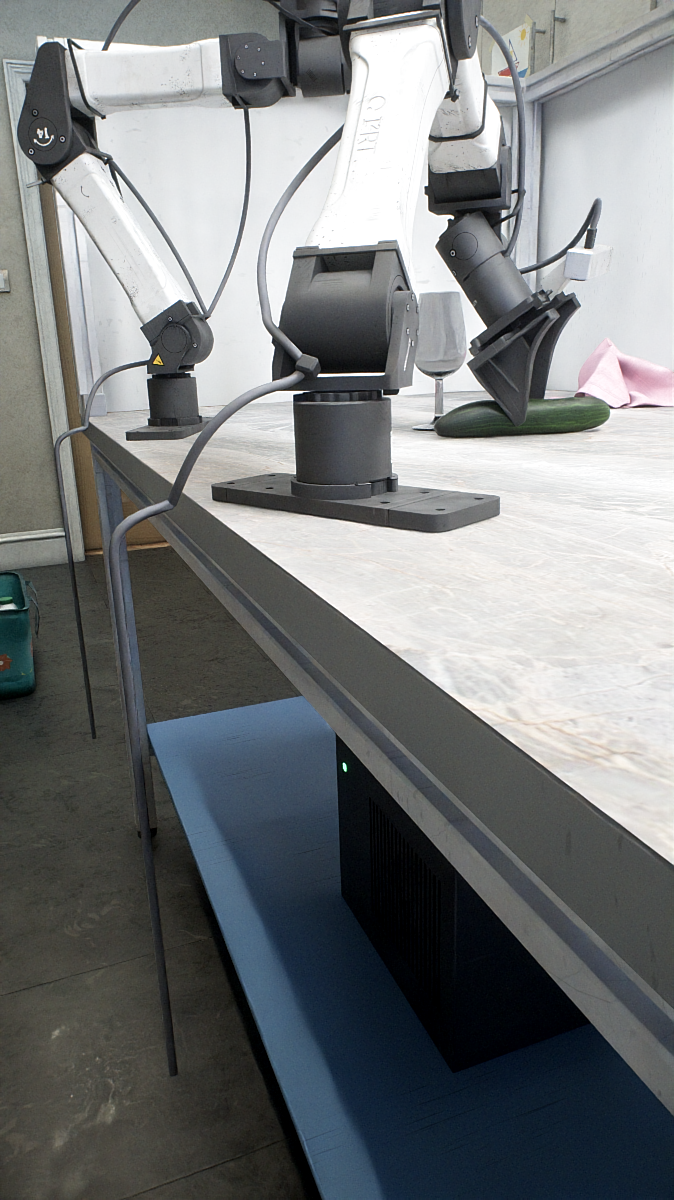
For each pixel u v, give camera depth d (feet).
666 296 4.480
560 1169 2.424
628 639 0.946
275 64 2.977
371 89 1.808
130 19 11.259
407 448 2.719
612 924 0.614
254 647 8.935
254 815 4.315
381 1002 3.062
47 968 4.366
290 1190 3.172
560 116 5.060
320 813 4.312
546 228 5.333
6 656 7.705
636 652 0.906
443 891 2.620
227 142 4.734
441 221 5.294
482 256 2.745
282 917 3.536
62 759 6.612
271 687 7.869
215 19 11.625
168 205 4.689
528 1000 2.784
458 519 1.530
